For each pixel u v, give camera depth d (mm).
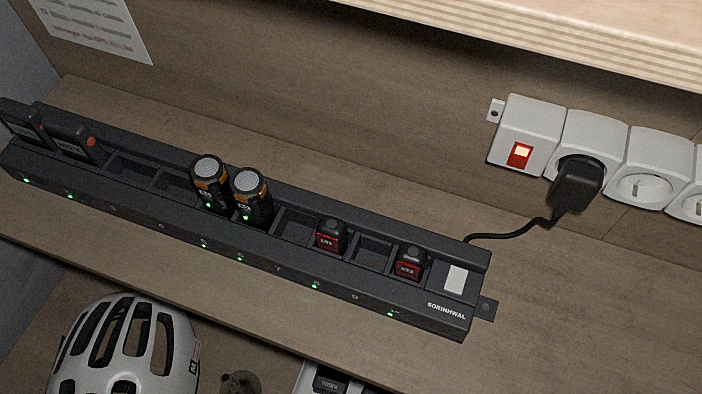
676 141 433
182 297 569
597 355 531
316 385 786
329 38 493
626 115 439
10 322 853
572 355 532
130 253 596
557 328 546
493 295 564
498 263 583
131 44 618
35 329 859
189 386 773
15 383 817
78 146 577
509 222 608
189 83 644
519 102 456
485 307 552
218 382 813
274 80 577
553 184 459
